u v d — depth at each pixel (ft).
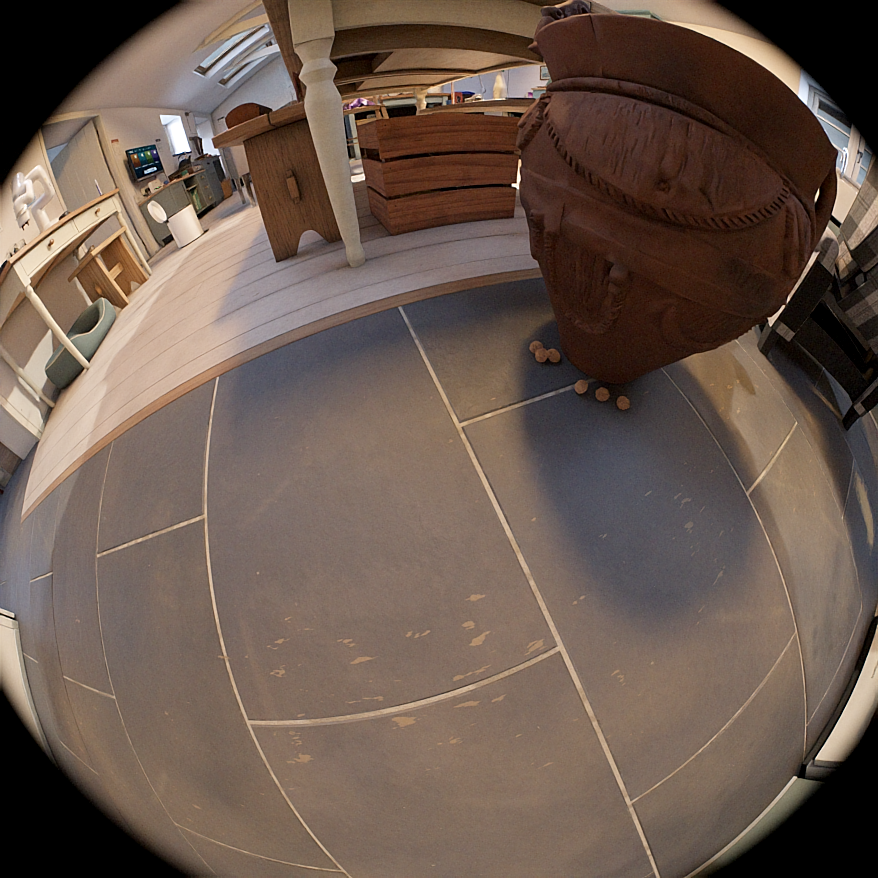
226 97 5.386
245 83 5.225
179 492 1.126
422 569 0.976
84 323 2.232
